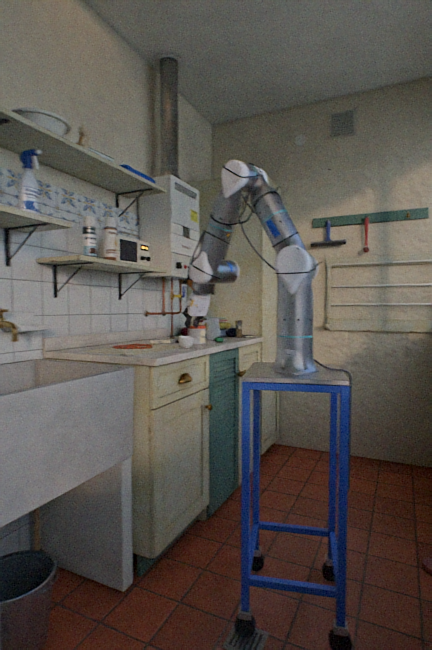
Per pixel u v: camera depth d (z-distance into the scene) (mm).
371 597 1470
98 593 1491
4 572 1335
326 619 1366
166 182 2259
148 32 2164
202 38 2212
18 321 1630
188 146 2912
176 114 2404
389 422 2774
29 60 1673
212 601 1450
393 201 2698
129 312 2306
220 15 2039
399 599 1460
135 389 1550
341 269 2865
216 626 1336
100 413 1317
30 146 1552
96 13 2025
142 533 1568
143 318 2432
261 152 3082
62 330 1853
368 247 2738
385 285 2710
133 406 1558
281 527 1582
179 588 1518
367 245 2747
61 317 1846
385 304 2716
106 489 1507
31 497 1080
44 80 1744
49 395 1122
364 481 2458
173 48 2297
